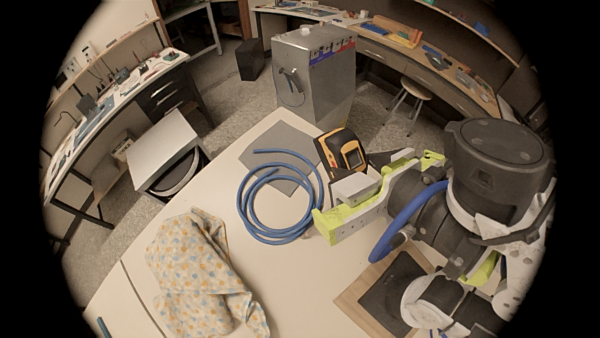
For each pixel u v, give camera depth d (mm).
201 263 257
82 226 946
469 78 794
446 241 95
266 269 309
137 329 201
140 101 792
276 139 453
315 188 391
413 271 277
